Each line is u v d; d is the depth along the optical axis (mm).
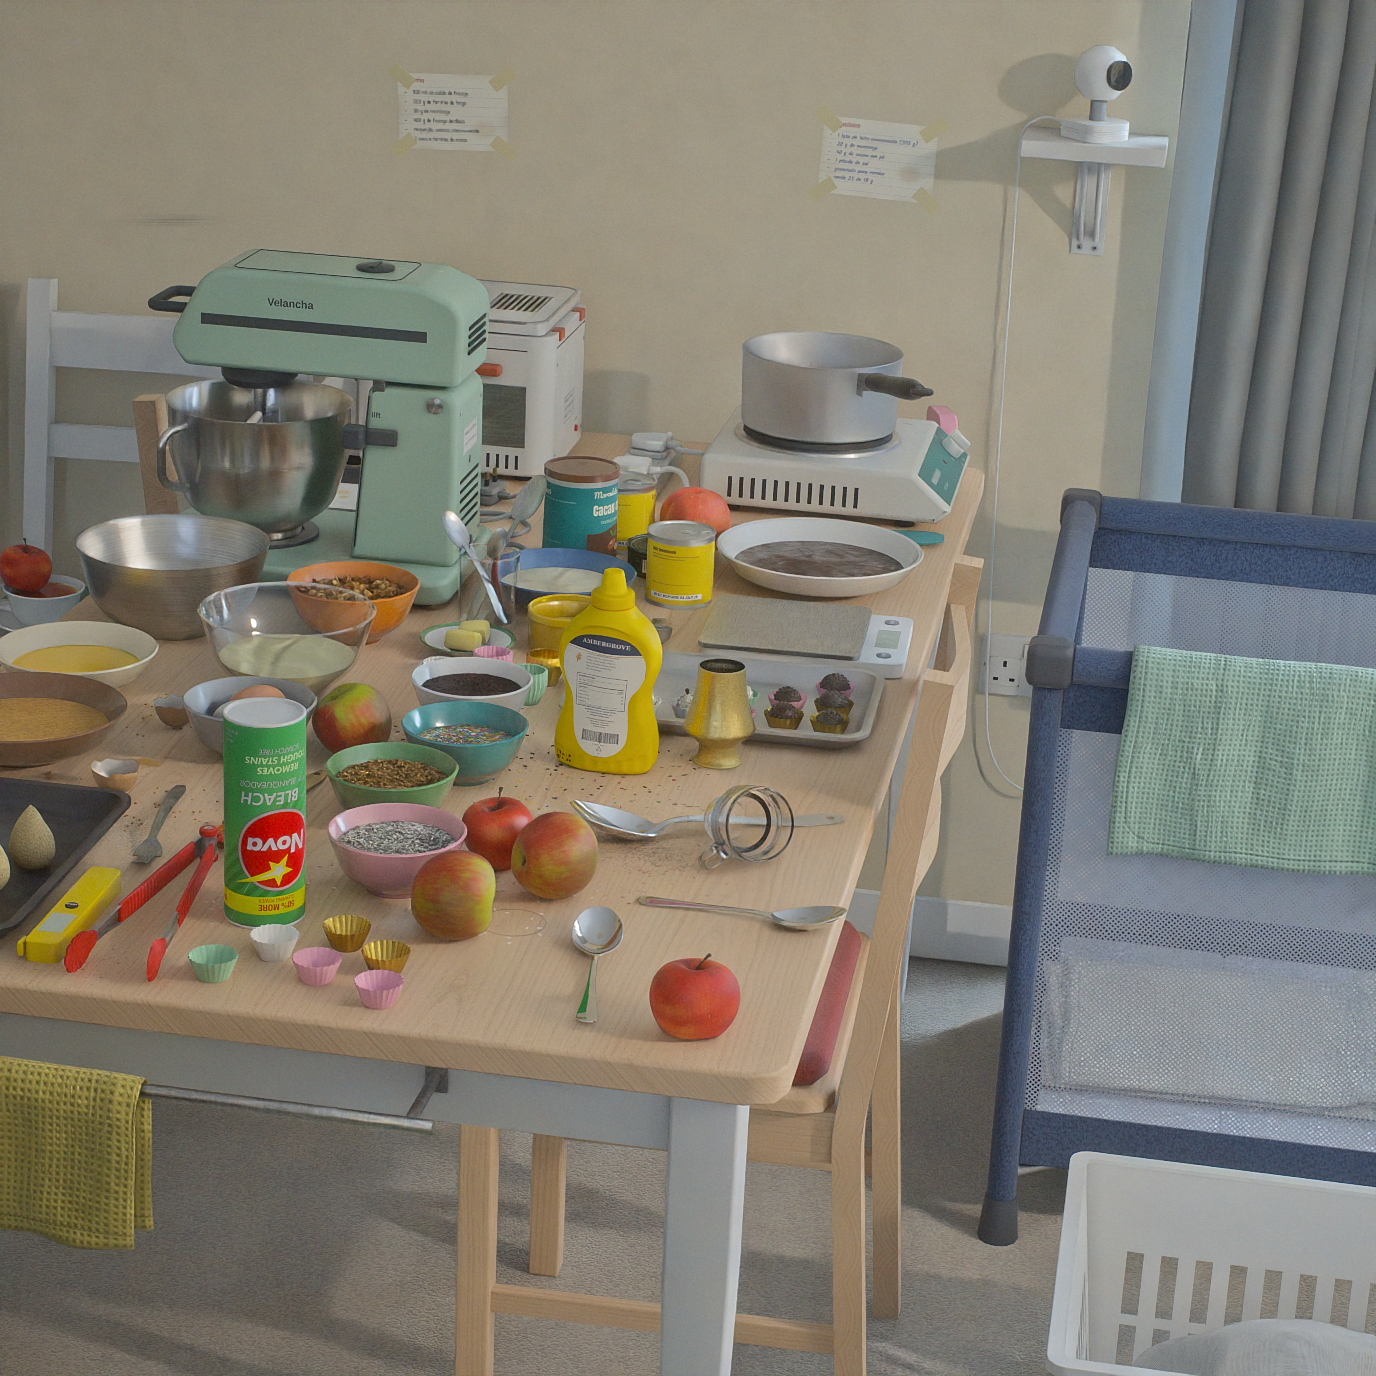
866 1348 3267
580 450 3878
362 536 3258
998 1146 3455
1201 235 3811
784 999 2350
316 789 2722
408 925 2449
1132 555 3855
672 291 3994
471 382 3264
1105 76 3710
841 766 2839
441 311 3157
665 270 3986
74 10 4015
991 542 4028
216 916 2448
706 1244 2320
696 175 3937
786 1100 2839
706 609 3274
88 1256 3372
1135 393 3928
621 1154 3655
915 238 3913
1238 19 3698
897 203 3902
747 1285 3379
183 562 3197
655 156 3939
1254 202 3743
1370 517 3844
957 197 3886
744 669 2799
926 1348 3272
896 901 2758
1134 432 3945
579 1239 3458
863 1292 2914
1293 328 3792
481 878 2393
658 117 3921
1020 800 4141
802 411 3606
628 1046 2259
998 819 4155
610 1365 3211
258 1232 3439
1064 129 3761
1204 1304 3387
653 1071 2237
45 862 2506
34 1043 2389
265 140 4026
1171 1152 3432
